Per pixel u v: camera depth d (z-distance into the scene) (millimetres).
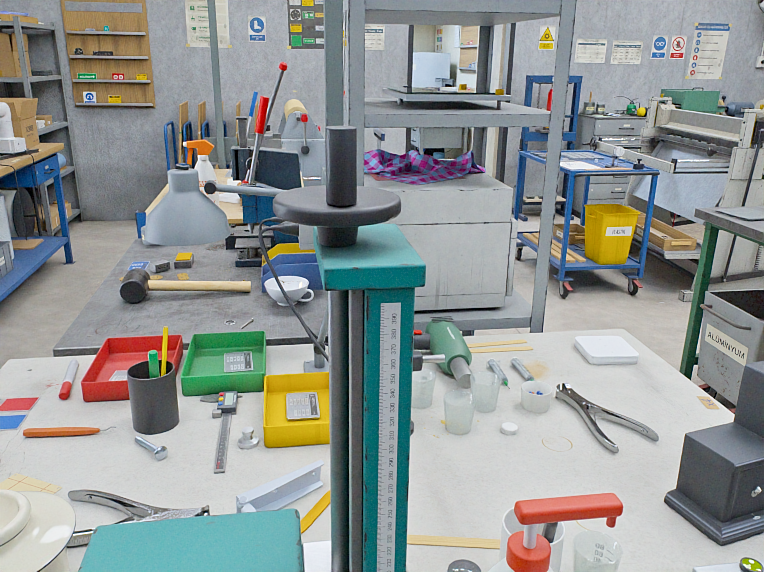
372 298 388
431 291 1660
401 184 1638
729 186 3959
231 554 517
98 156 5822
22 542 673
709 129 4394
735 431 987
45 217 5099
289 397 1183
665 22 6185
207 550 521
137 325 1512
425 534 934
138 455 1022
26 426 1099
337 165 368
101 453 1027
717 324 2781
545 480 1057
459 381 1306
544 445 1151
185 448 1042
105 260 4858
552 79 5941
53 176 4438
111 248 5159
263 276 1718
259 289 1755
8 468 988
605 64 6229
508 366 1446
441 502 1001
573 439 1172
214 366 1310
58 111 5657
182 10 5546
